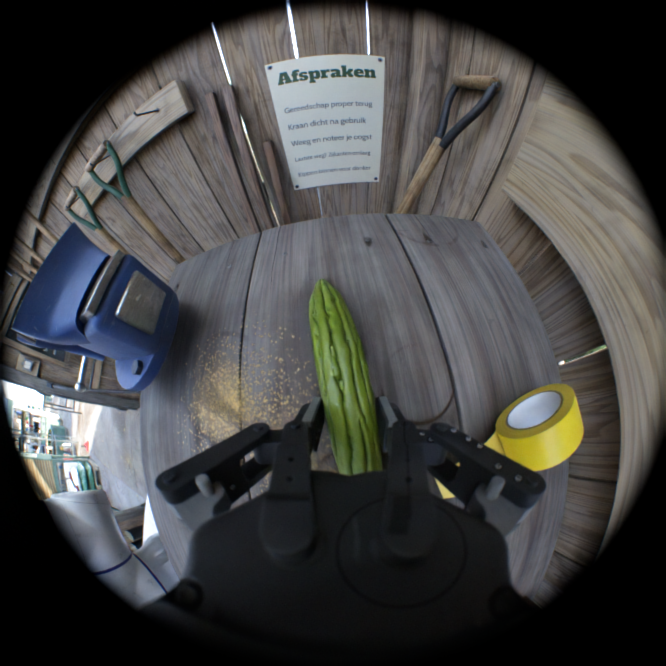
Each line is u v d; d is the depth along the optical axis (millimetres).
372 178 440
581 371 97
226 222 506
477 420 119
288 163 362
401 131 276
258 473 63
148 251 459
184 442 124
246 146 252
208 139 211
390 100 186
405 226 212
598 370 68
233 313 175
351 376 105
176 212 380
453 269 179
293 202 502
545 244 132
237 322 171
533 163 65
